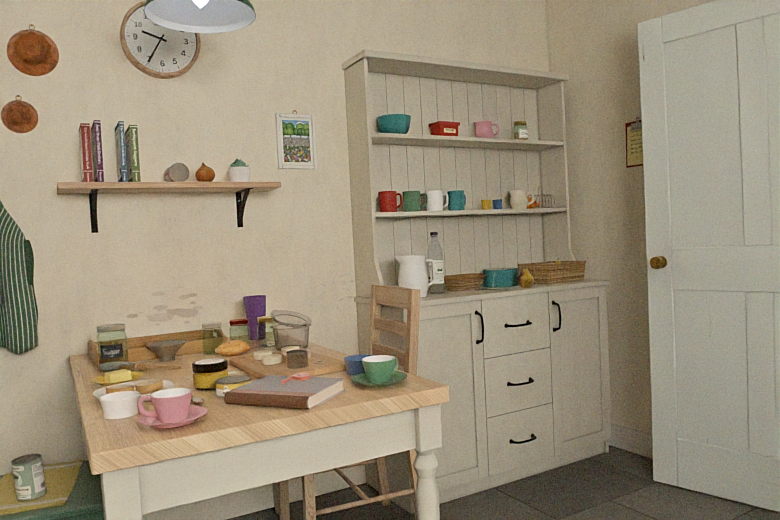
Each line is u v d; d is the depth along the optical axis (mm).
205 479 1249
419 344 2514
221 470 1266
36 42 2138
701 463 2530
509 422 2743
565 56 3308
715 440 2490
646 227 2647
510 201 3131
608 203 3124
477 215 3158
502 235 3241
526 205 3112
